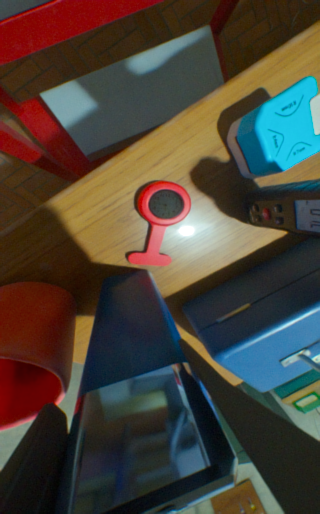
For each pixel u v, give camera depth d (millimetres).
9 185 796
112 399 63
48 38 136
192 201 156
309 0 729
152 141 125
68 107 502
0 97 464
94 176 127
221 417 1245
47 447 53
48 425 57
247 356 153
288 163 127
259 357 161
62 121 514
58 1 116
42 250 145
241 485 1194
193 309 201
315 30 116
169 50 494
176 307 222
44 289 145
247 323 154
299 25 762
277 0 706
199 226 170
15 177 786
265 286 181
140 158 129
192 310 200
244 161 140
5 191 803
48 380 125
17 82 647
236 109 128
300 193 106
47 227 137
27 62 629
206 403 59
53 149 613
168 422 54
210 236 180
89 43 642
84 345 216
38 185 823
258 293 177
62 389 101
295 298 154
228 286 206
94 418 58
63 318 127
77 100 500
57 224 138
